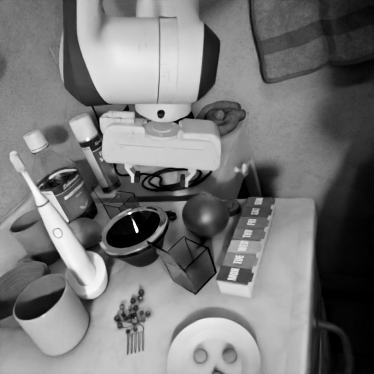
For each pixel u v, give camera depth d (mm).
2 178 684
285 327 369
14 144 715
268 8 763
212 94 1030
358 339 1087
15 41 738
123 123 529
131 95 366
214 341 381
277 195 1131
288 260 446
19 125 730
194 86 355
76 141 878
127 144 542
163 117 474
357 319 1142
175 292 469
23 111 742
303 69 805
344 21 715
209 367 358
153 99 373
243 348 358
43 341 427
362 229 1066
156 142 533
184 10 363
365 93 851
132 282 517
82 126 771
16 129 723
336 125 925
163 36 339
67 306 431
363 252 1111
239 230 493
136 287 505
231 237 524
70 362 432
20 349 482
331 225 1106
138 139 534
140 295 481
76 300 453
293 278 419
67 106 860
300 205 529
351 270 1171
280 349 351
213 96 1032
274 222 518
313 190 1064
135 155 549
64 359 439
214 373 344
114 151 550
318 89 893
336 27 723
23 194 725
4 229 654
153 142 533
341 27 720
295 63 810
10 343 500
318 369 472
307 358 339
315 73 875
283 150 1032
